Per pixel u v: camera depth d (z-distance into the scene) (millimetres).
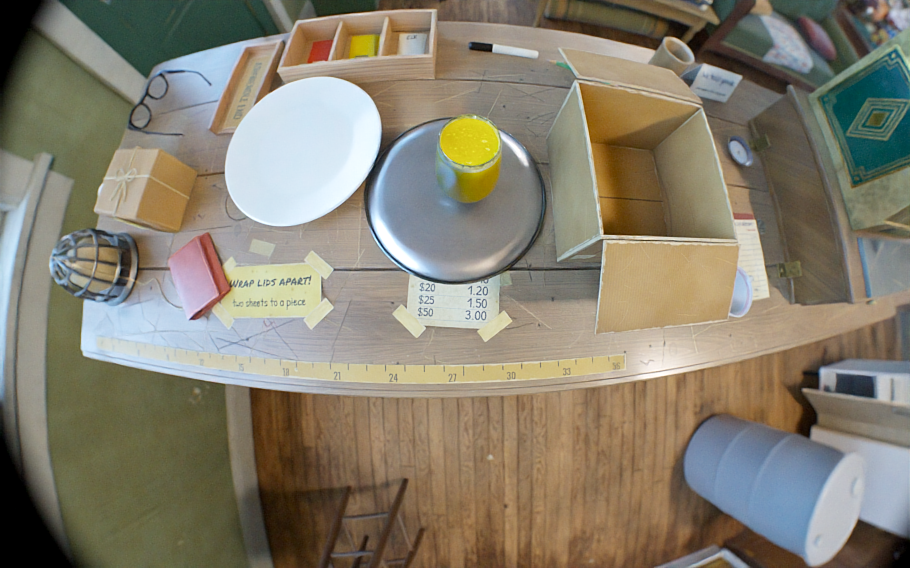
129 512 419
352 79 414
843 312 443
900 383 890
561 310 386
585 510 1144
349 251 375
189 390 777
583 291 393
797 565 740
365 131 391
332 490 1067
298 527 1005
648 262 274
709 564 994
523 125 434
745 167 473
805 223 392
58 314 358
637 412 1256
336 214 382
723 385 1317
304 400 1137
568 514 1135
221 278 342
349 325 357
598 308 278
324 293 362
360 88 396
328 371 343
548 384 366
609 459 1202
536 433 1203
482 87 442
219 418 903
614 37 1714
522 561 1069
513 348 371
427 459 1142
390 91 427
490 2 1672
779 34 1404
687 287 284
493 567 1052
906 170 221
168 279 338
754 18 1390
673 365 385
